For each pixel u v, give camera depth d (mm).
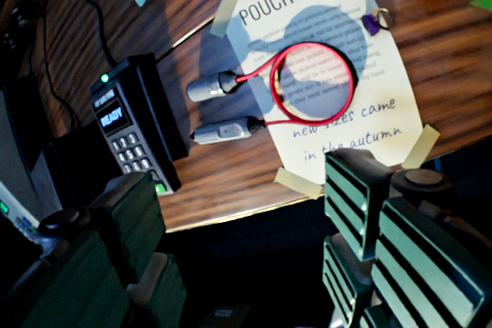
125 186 61
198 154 328
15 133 395
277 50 244
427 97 203
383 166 58
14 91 399
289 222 1446
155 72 308
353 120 241
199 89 265
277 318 1359
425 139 217
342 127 248
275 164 292
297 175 286
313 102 251
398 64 204
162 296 64
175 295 74
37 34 401
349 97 223
